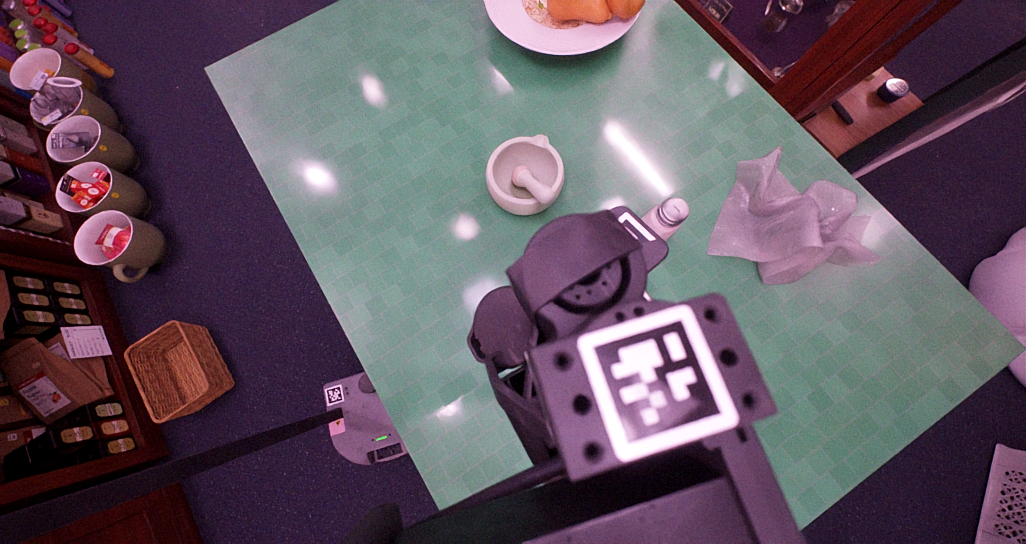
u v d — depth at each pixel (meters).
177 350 1.263
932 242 1.277
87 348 1.155
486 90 0.582
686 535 0.078
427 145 0.561
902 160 1.357
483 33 0.610
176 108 1.512
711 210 0.521
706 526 0.078
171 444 1.188
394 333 0.491
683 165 0.540
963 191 1.320
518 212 0.478
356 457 1.013
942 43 1.477
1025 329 1.088
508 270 0.105
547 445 0.127
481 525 0.094
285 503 1.135
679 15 0.607
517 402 0.127
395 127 0.570
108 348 1.203
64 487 0.912
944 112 0.856
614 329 0.075
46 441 0.953
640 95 0.571
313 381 1.224
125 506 0.990
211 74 0.606
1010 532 1.052
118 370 1.189
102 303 1.274
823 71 0.688
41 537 0.817
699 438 0.070
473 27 0.614
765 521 0.075
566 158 0.548
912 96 1.161
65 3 1.673
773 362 0.467
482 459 0.450
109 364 1.193
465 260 0.514
